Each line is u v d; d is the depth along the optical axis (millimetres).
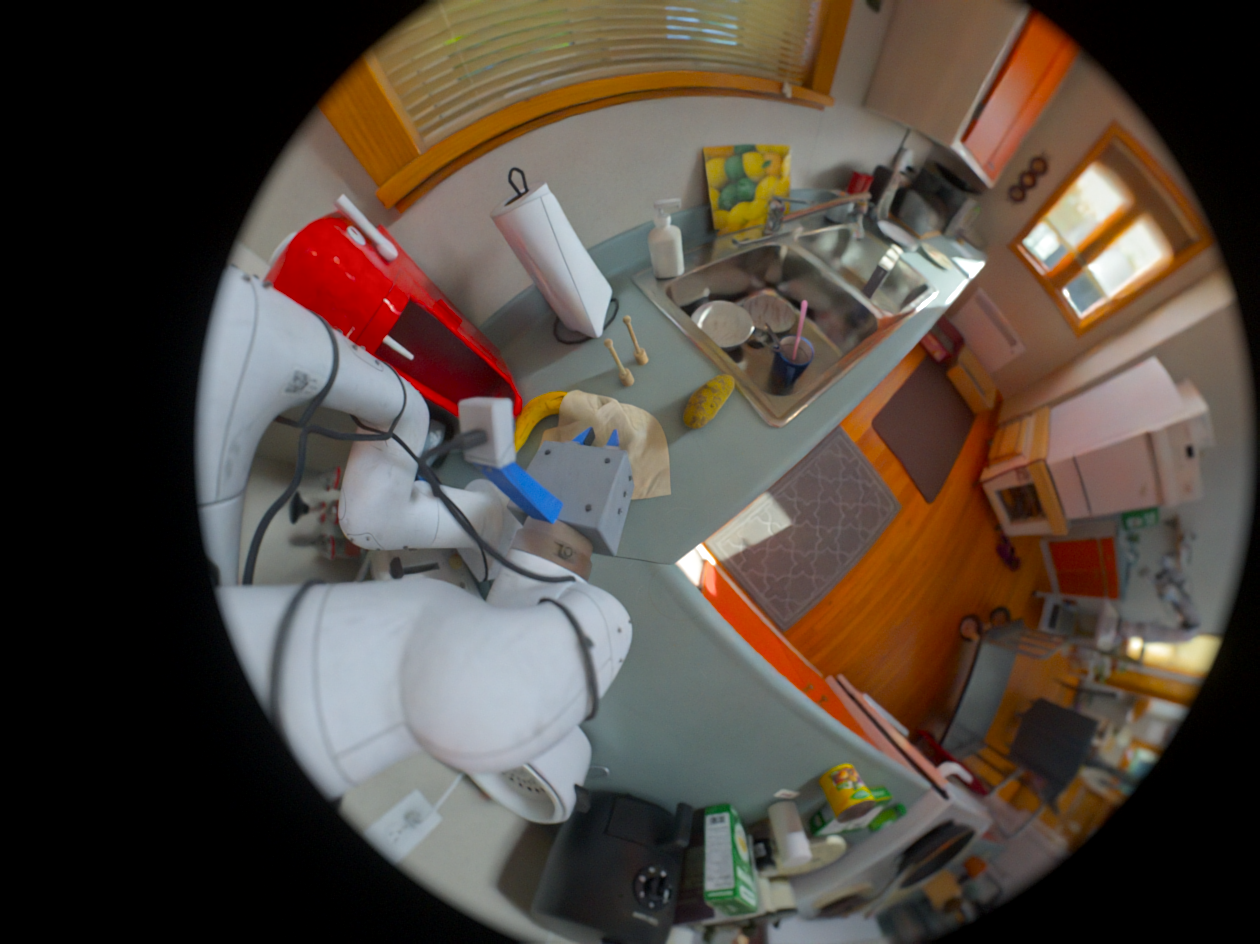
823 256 712
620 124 190
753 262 567
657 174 328
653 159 291
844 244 697
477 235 202
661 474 361
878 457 1280
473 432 90
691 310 587
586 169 239
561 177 225
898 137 388
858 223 472
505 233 184
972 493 1250
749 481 366
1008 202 495
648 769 206
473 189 136
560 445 235
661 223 351
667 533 340
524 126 104
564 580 138
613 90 116
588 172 247
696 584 607
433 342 203
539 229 203
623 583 316
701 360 417
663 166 317
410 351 173
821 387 411
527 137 125
